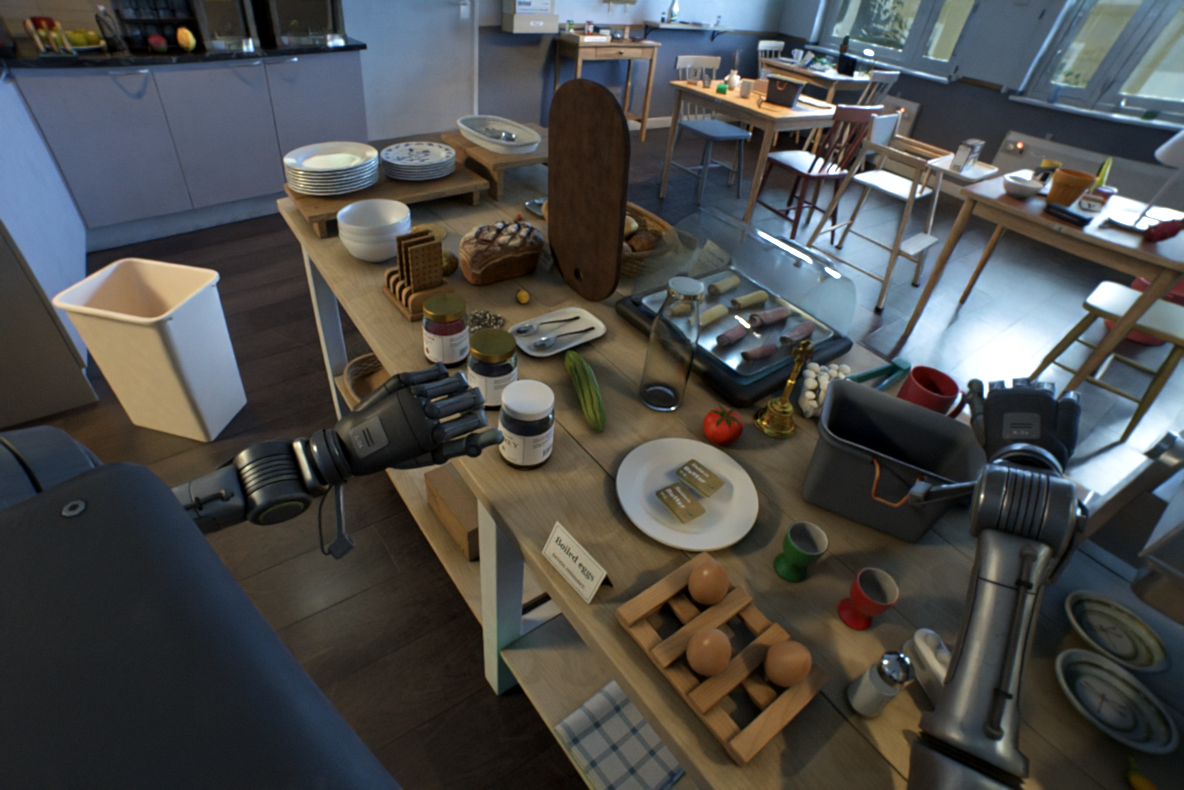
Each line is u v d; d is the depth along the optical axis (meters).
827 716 0.536
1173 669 0.597
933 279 2.444
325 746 0.097
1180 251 1.826
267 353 2.168
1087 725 0.542
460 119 1.576
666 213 3.545
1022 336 2.764
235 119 2.730
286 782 0.089
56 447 0.213
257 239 2.911
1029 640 0.424
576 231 1.061
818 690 0.528
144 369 1.596
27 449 0.206
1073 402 0.561
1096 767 0.513
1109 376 2.532
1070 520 0.436
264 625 0.119
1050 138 3.912
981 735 0.403
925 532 0.689
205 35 2.535
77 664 0.100
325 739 0.098
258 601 1.382
